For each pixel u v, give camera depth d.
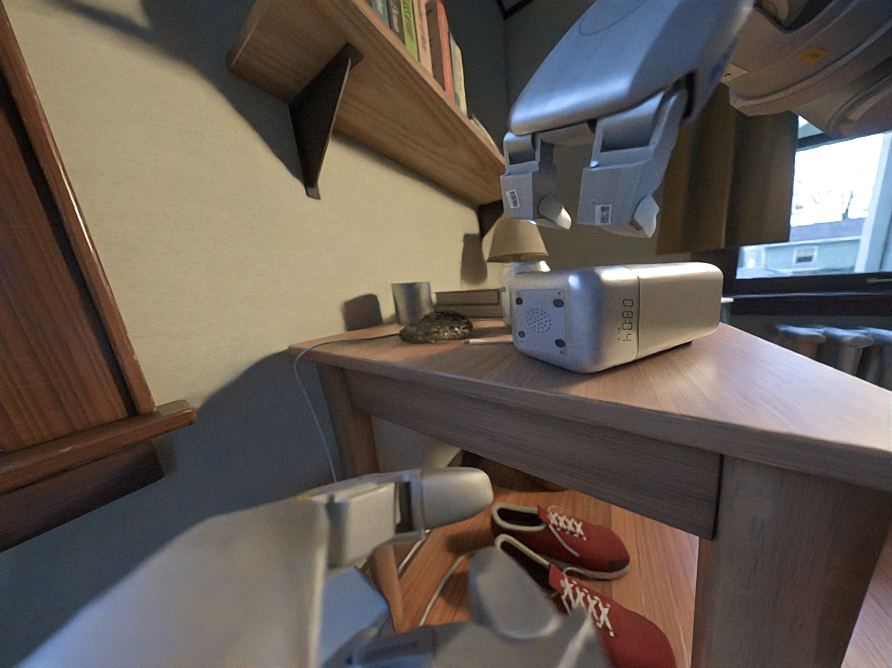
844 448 0.089
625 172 0.104
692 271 0.188
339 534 0.077
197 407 0.281
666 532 0.583
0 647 0.190
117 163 0.234
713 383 0.143
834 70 0.136
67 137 0.212
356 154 0.457
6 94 0.182
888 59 0.140
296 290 0.370
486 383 0.169
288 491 0.363
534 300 0.183
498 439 0.218
